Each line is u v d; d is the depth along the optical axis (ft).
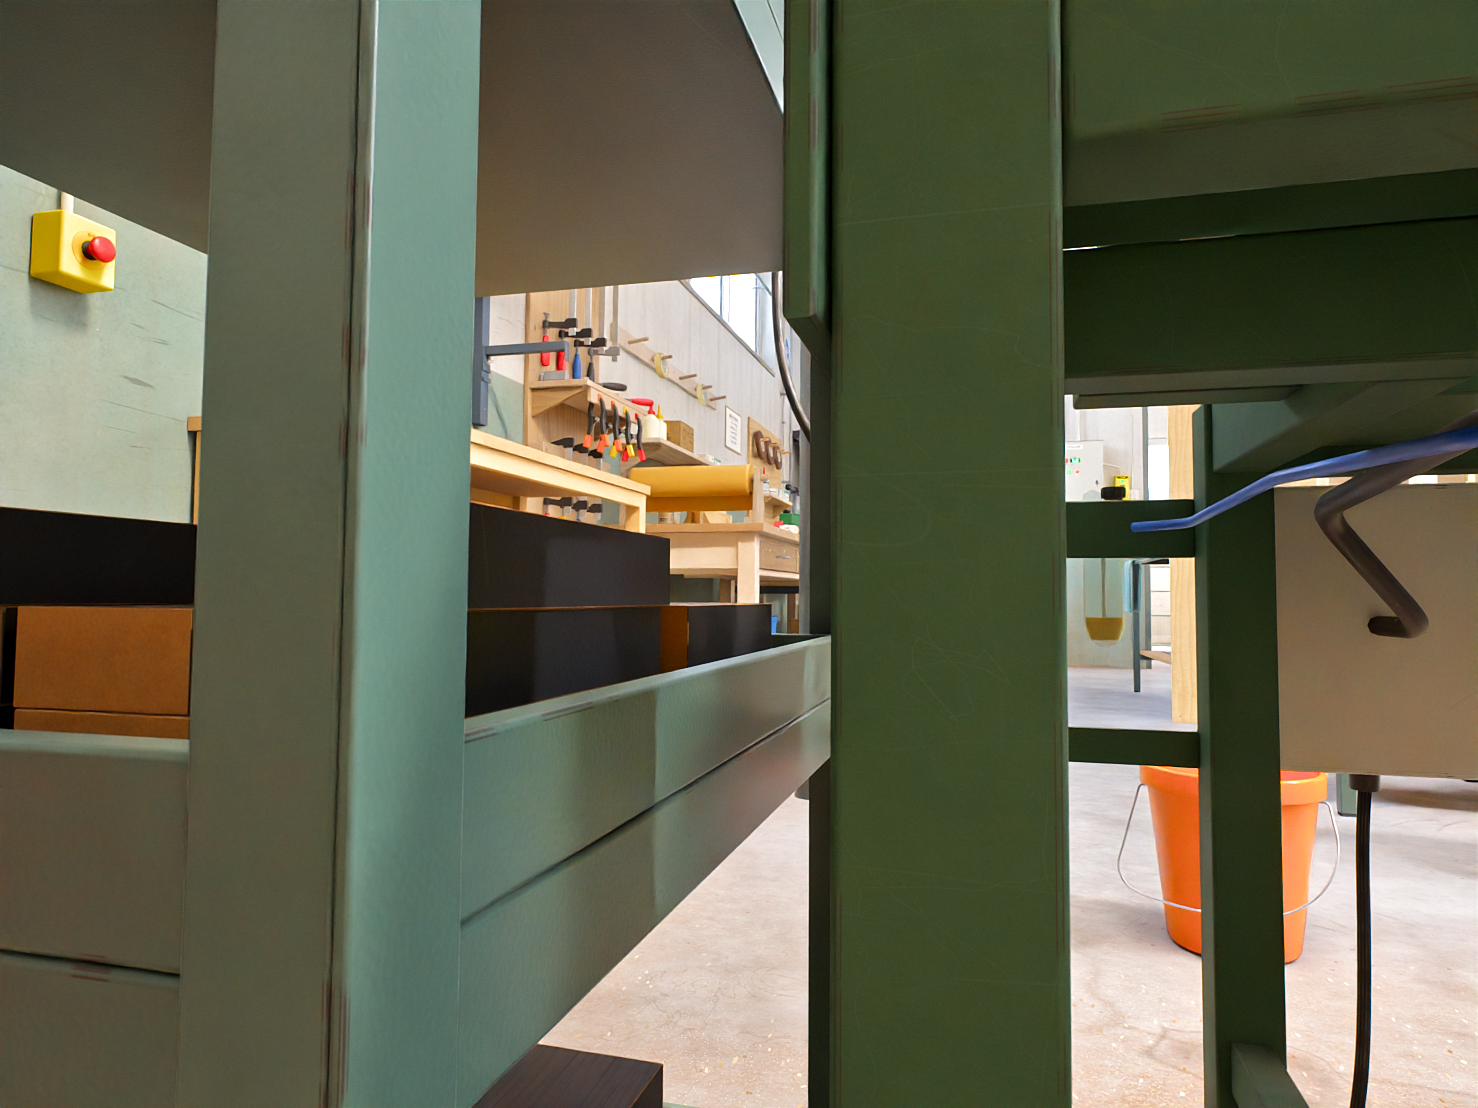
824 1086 1.977
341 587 0.447
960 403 0.648
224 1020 0.449
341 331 0.452
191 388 5.543
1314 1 0.618
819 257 0.657
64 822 0.493
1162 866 4.763
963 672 0.638
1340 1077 3.420
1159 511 2.562
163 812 0.477
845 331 0.672
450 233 0.520
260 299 0.466
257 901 0.448
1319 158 0.683
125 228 5.126
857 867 0.650
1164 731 2.529
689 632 1.333
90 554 0.930
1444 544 2.399
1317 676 2.459
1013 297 0.643
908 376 0.658
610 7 1.156
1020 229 0.644
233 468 0.465
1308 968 4.431
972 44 0.659
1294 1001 4.065
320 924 0.438
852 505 0.664
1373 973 4.377
